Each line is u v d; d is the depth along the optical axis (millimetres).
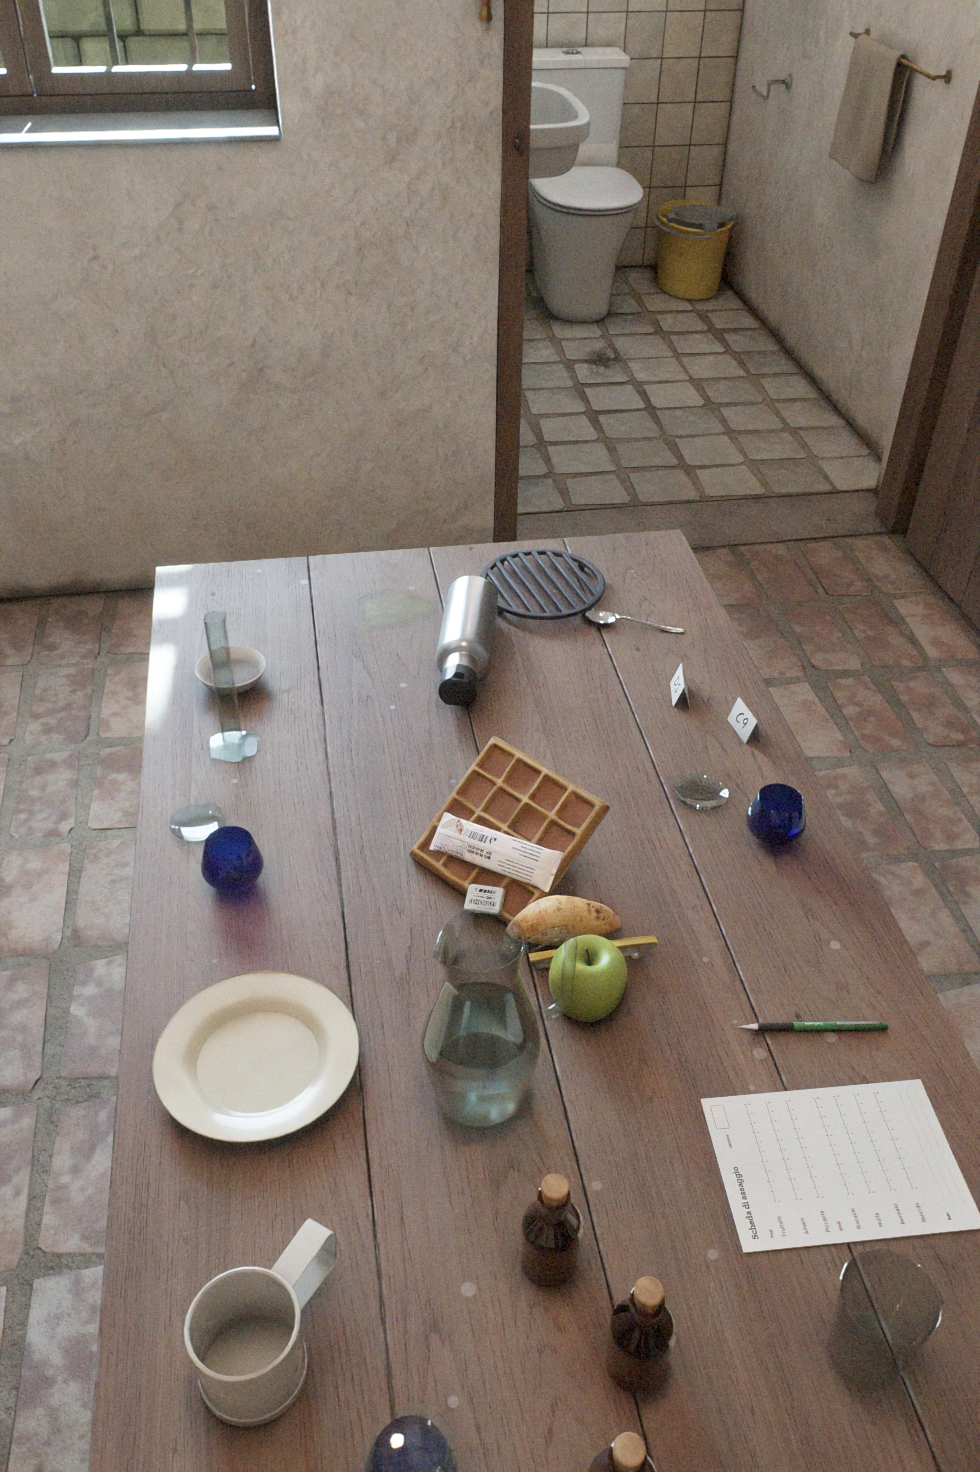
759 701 1601
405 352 2876
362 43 2459
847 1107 1137
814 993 1239
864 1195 1070
